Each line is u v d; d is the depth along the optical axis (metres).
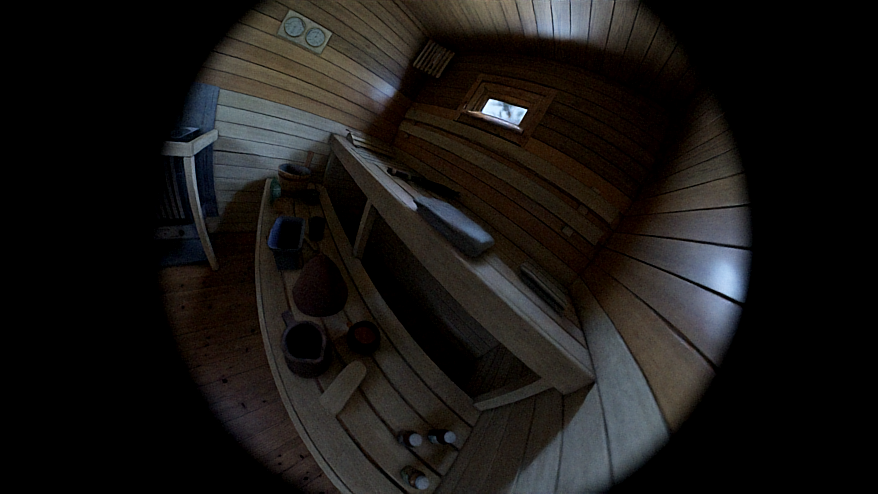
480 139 0.839
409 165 1.220
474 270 0.339
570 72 0.532
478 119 0.890
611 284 0.364
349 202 1.413
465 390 0.628
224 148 0.359
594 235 0.565
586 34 0.292
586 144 0.575
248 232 0.716
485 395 0.391
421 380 0.420
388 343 0.471
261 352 0.359
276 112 0.518
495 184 0.859
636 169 0.448
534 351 0.257
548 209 0.679
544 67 0.604
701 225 0.113
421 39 0.775
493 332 0.307
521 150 0.723
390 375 0.377
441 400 0.379
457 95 0.944
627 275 0.311
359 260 0.724
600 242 0.580
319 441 0.127
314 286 0.376
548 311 0.348
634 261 0.310
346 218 1.494
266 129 0.531
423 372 0.438
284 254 0.392
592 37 0.286
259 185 0.667
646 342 0.139
